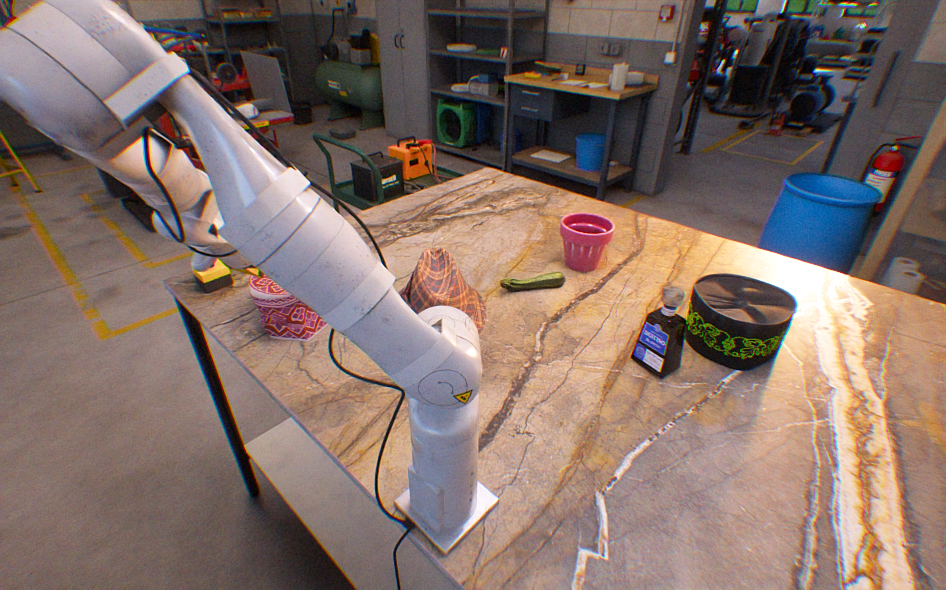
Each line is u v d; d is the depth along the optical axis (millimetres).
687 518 717
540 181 4553
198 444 1951
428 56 4814
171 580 1508
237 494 1761
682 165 4968
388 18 5118
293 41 6699
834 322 1134
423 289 1050
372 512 1458
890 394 935
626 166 4253
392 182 2517
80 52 348
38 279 3027
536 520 714
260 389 2216
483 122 5088
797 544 684
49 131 366
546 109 4009
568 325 1121
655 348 957
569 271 1331
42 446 1940
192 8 5738
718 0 4616
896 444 834
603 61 4095
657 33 3715
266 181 420
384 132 6024
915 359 1023
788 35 6838
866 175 3152
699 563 661
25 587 1489
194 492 1768
